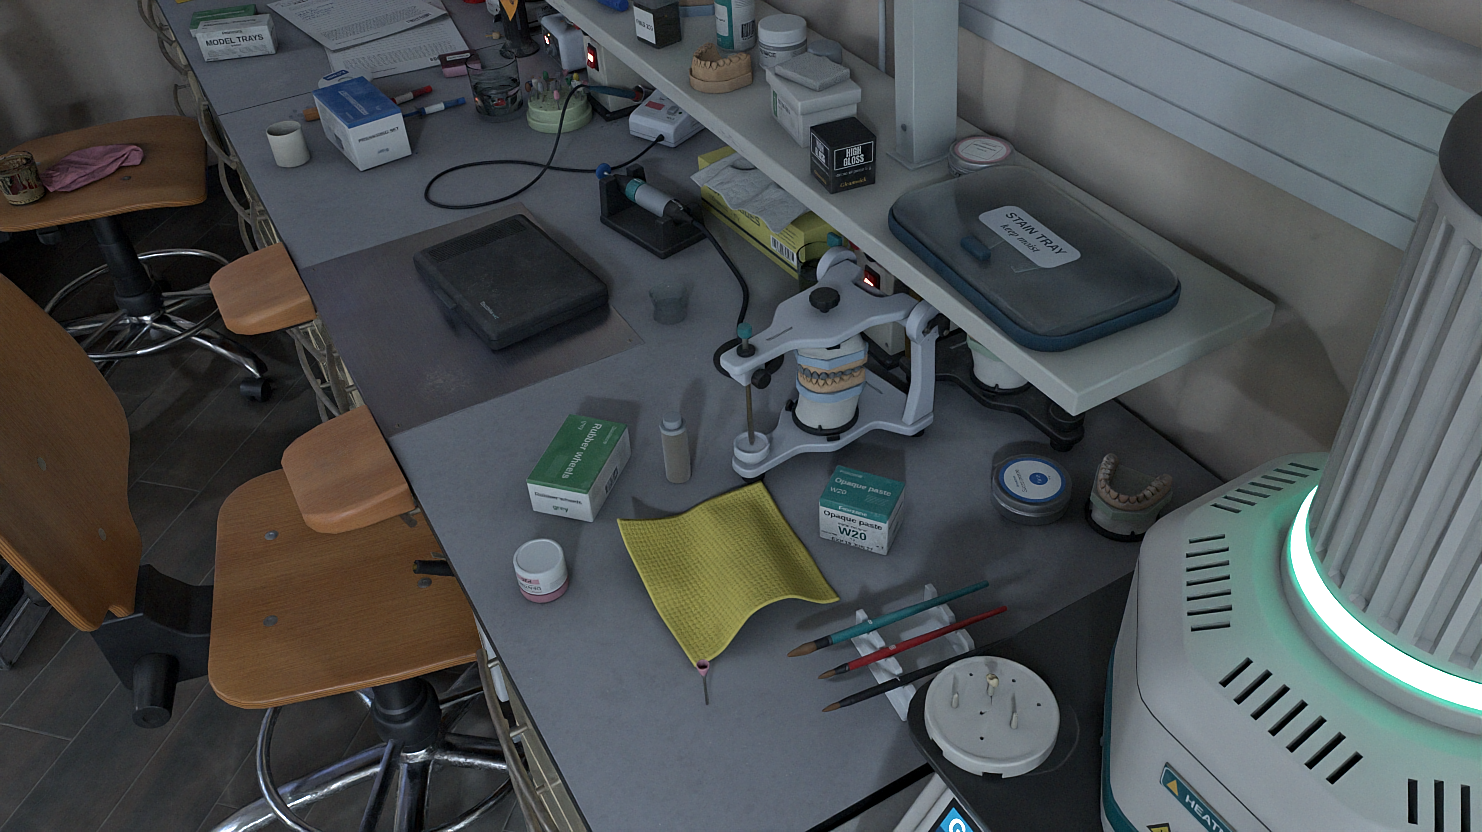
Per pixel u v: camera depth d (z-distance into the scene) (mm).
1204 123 860
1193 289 932
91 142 2447
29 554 1113
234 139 1678
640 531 1013
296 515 1507
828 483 1006
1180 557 597
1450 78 696
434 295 1343
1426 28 751
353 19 2001
